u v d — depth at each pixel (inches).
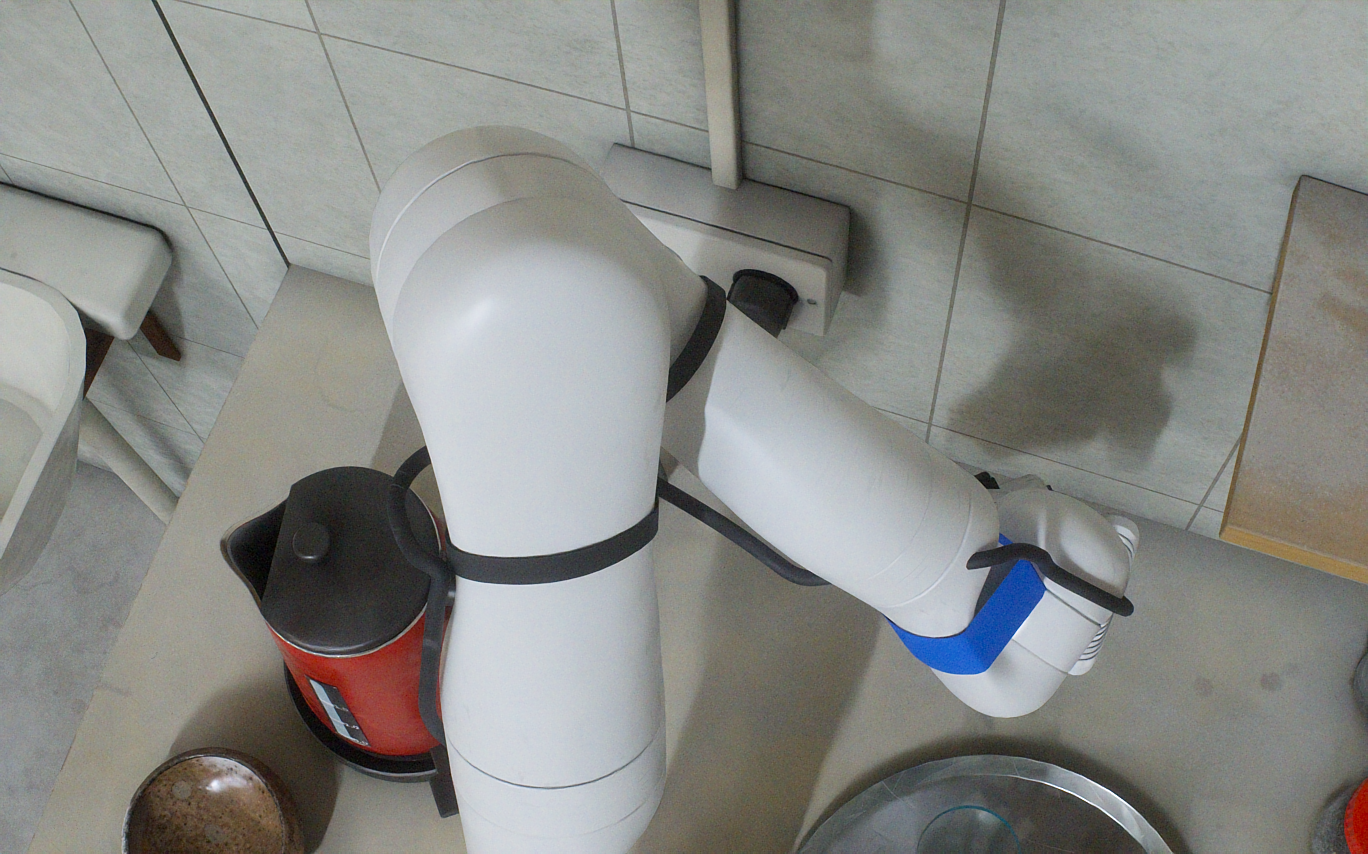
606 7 35.09
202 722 47.43
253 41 41.21
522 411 21.81
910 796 45.70
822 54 34.07
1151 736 46.13
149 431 77.24
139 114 47.13
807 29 33.48
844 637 47.69
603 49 36.57
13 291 53.67
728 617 48.07
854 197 38.60
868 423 26.72
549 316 21.12
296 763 46.87
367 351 51.88
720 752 46.55
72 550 85.73
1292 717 46.10
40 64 46.27
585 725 25.75
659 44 35.70
